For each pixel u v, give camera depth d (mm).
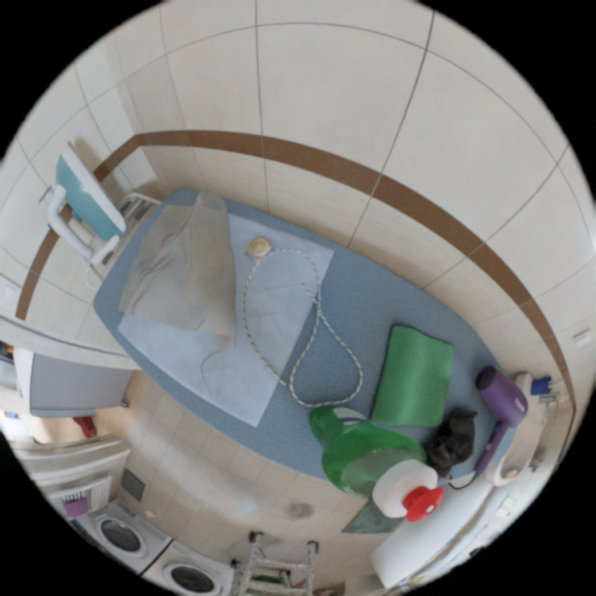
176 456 876
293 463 216
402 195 240
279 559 513
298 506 785
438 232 252
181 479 808
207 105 220
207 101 212
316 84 148
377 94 130
